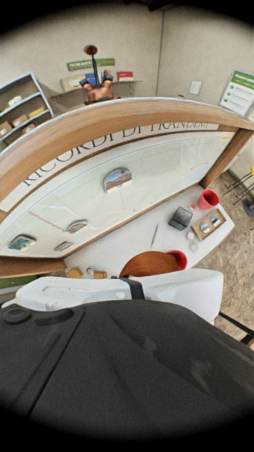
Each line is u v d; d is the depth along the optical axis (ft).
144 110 0.197
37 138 0.176
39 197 0.433
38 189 0.393
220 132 0.611
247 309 2.939
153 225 1.750
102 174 0.578
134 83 3.354
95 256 1.613
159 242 1.668
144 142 0.494
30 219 0.499
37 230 0.623
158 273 0.683
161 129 0.447
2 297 1.894
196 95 2.976
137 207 1.362
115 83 3.052
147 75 2.780
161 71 2.384
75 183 0.520
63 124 0.189
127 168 0.641
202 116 0.252
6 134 2.157
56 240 0.921
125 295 0.206
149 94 4.605
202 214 1.797
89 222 1.016
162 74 2.606
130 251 1.634
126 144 0.459
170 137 0.525
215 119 0.278
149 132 0.443
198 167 1.180
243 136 0.651
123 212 1.265
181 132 0.517
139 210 1.504
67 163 0.391
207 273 0.289
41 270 0.967
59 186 0.468
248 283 3.510
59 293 0.227
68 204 0.630
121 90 3.749
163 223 1.758
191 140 0.620
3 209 0.314
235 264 3.950
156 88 4.072
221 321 2.967
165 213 1.809
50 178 0.401
